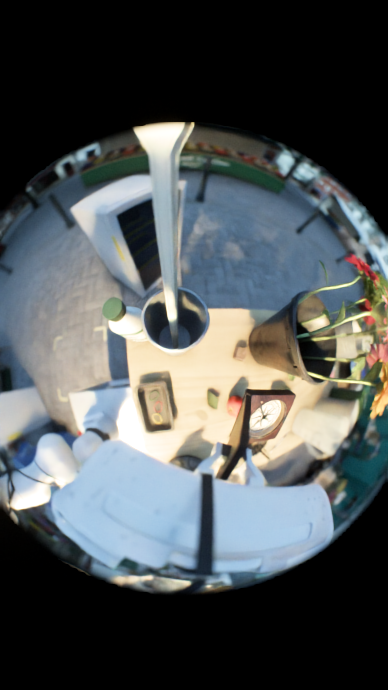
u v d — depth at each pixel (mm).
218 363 386
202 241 1152
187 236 1139
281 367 257
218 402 385
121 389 542
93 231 406
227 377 388
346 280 1548
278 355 243
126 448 77
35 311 972
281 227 1296
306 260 1312
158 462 74
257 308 1184
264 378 398
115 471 58
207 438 381
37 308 975
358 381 76
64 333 1026
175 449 373
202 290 1142
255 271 1196
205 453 380
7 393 481
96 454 63
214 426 383
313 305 211
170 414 348
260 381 397
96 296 1060
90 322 1055
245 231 1213
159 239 84
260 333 313
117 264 705
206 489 57
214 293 1150
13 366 911
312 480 910
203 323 204
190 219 1146
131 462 68
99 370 1060
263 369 398
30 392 824
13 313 897
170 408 349
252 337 364
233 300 1164
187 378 378
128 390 544
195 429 378
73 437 975
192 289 1134
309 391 420
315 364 239
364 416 1142
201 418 380
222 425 385
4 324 860
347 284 73
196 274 1140
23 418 587
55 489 346
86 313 1050
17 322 924
